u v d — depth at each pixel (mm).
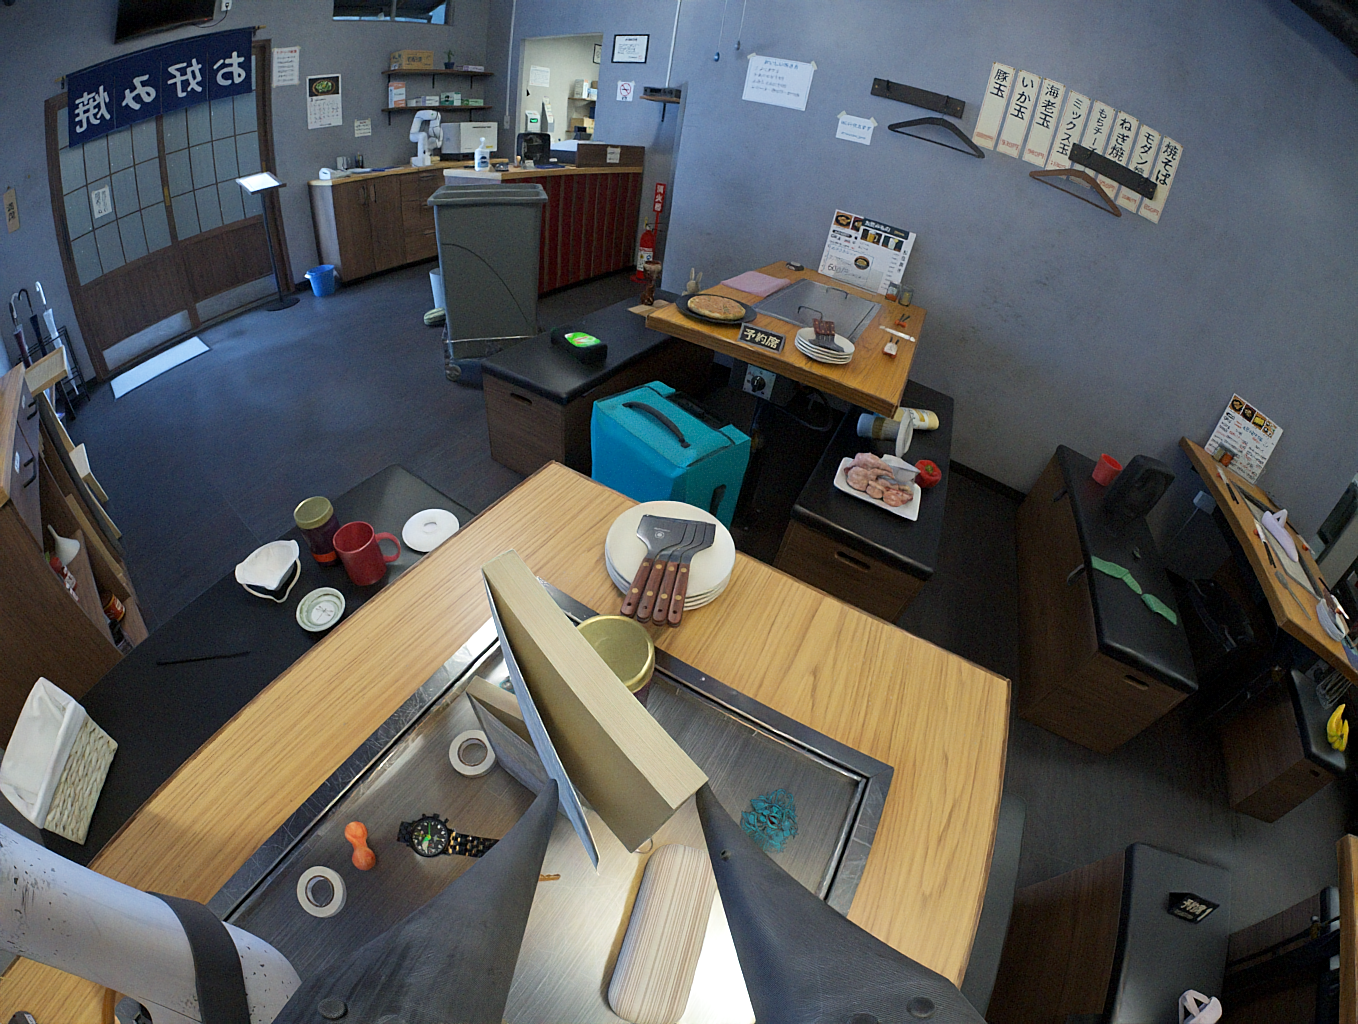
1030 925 721
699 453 1095
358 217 2938
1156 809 990
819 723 492
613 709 144
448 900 72
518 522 655
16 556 362
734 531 1728
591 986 288
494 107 3647
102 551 967
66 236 1250
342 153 2837
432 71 2882
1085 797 1049
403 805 373
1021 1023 515
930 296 1904
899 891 358
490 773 416
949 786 443
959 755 471
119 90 1043
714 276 2353
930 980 51
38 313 1268
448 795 391
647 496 1182
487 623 525
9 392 476
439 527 959
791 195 1952
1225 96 753
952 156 1542
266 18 1640
